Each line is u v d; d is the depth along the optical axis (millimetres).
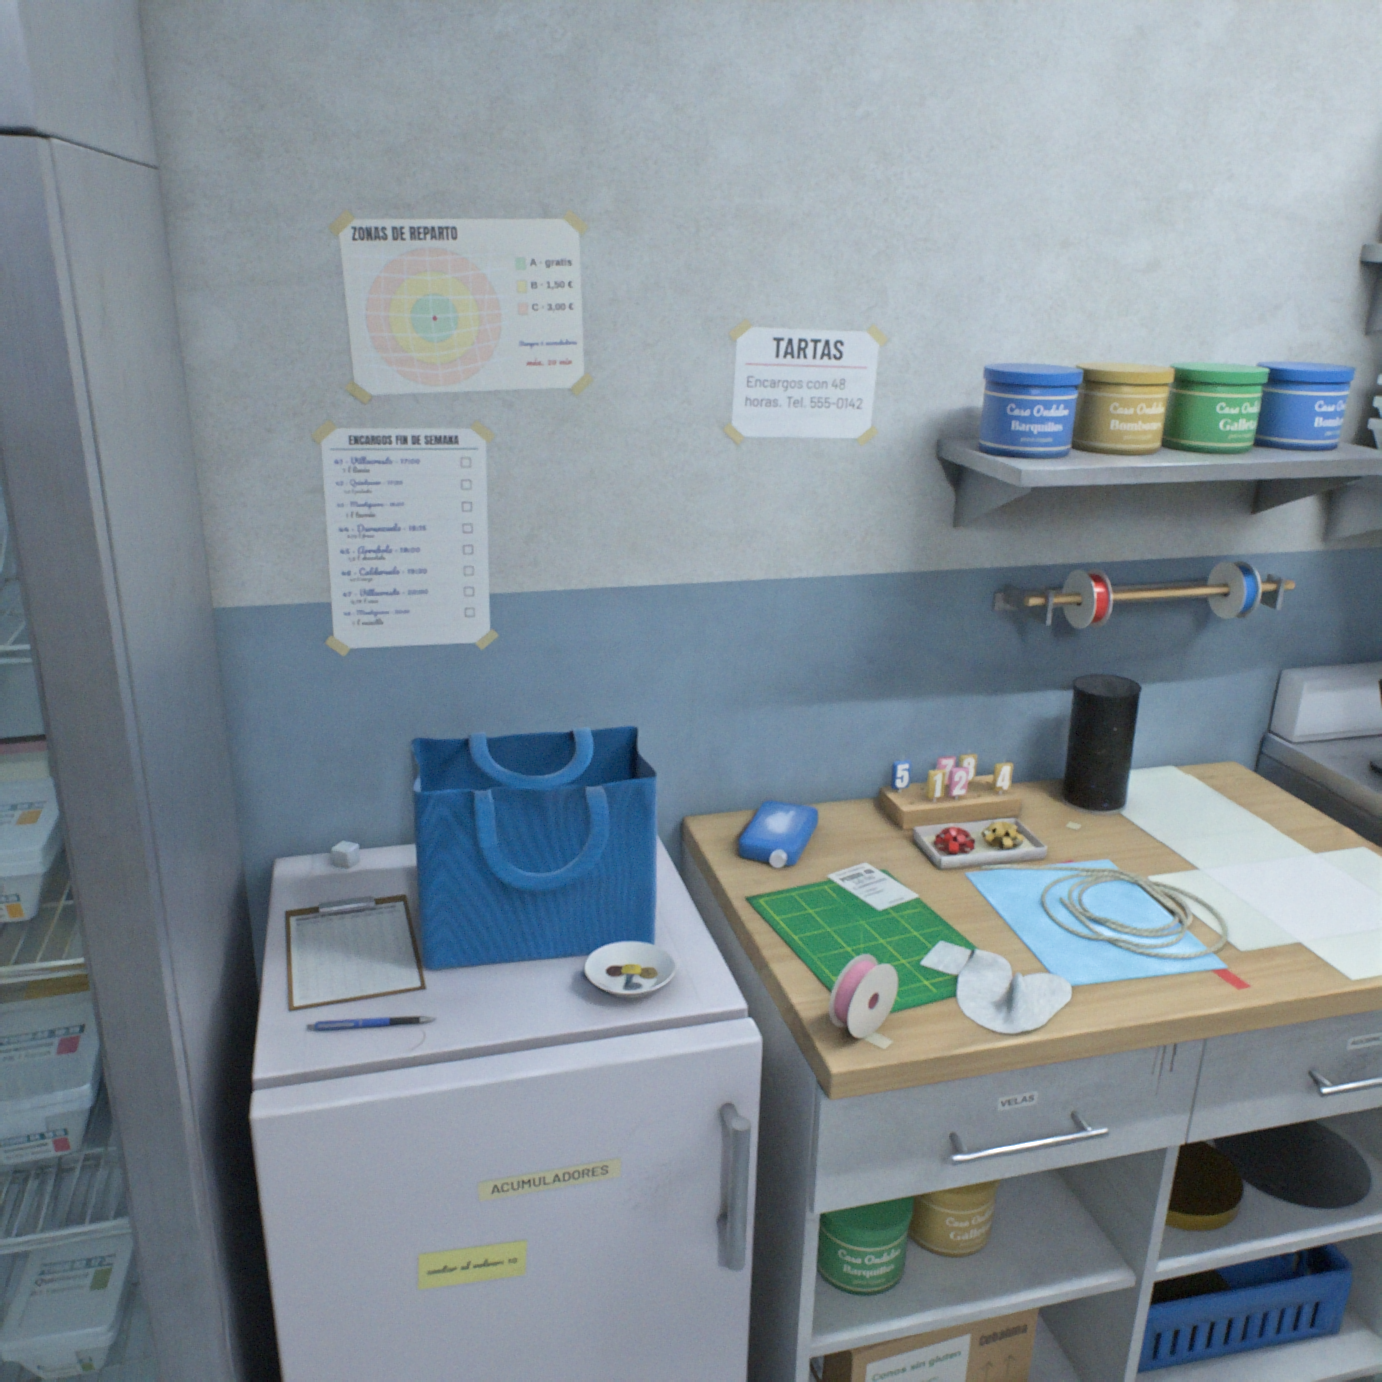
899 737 1977
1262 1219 1774
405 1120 1307
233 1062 1486
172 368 1412
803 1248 1477
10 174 846
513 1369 1465
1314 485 1873
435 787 1592
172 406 1388
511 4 1480
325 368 1563
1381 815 1924
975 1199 1655
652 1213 1441
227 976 1489
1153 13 1688
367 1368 1407
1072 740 1943
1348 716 2124
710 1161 1437
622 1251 1448
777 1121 1541
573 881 1355
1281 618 2098
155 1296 1182
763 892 1696
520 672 1770
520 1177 1372
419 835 1435
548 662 1776
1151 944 1577
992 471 1668
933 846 1826
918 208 1694
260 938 1804
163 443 1301
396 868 1737
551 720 1808
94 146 1050
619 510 1727
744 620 1835
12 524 923
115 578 1007
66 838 1014
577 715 1816
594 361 1648
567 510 1708
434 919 1476
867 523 1835
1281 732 2136
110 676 976
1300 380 1745
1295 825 1929
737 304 1673
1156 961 1551
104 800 1008
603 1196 1413
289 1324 1357
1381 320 1916
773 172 1627
